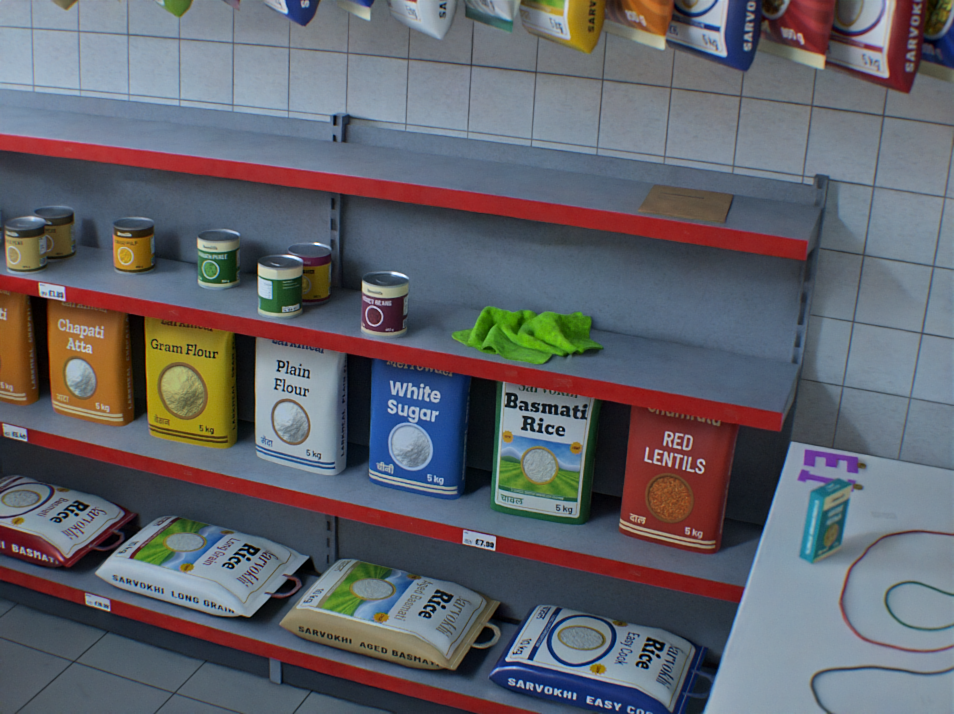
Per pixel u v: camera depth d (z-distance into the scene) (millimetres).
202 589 3171
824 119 2640
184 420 3159
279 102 3055
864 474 2399
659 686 2876
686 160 2771
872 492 2329
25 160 3334
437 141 2925
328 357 2986
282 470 3084
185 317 2930
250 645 3137
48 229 3168
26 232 3058
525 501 2903
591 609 3191
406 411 2940
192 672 3219
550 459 2852
